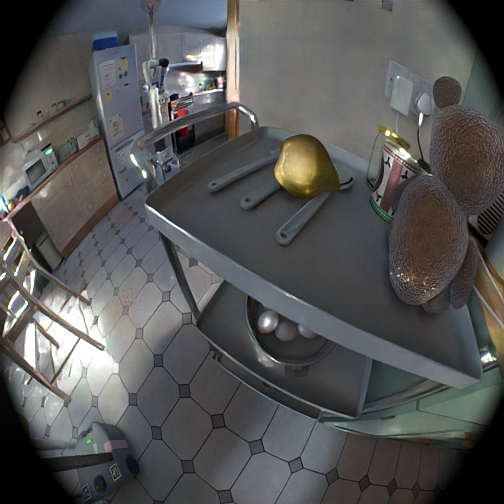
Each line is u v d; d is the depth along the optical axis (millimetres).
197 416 611
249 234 196
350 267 168
